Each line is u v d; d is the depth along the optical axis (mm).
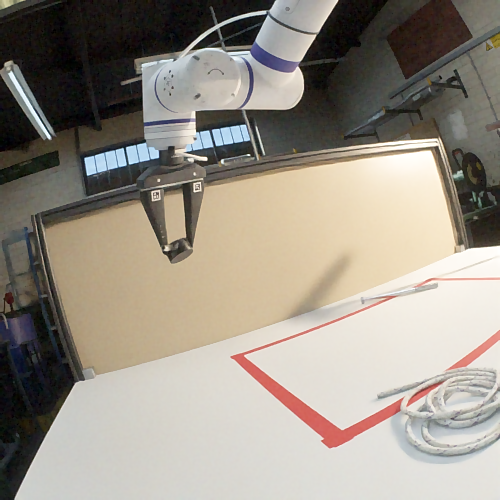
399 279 1455
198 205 734
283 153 4010
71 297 1134
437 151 1610
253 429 560
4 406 2422
